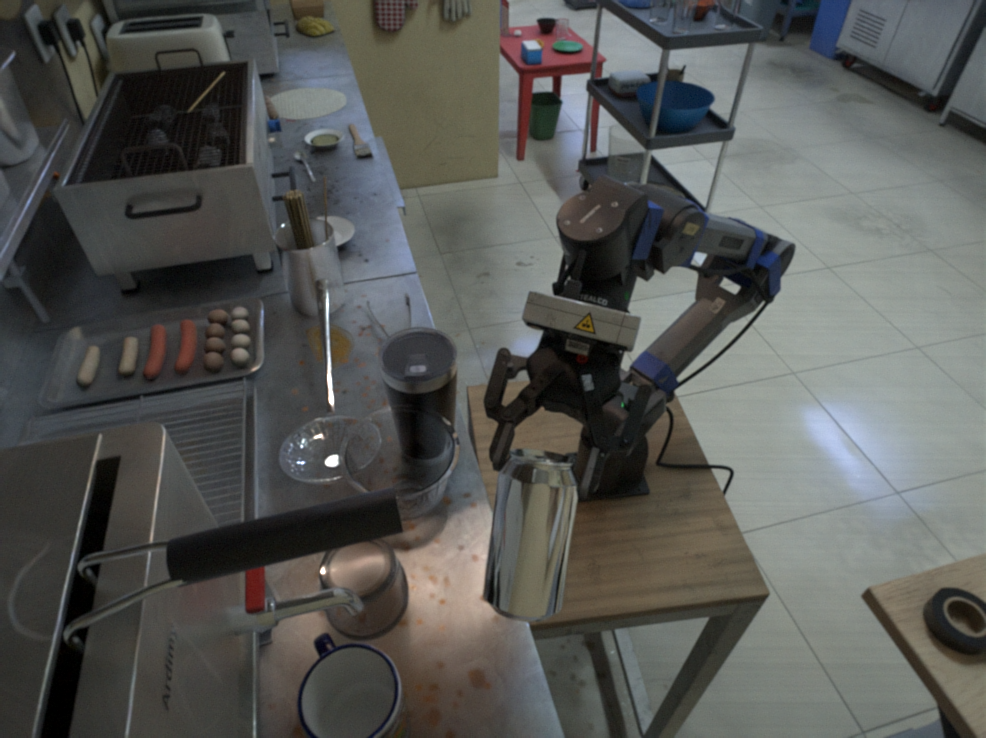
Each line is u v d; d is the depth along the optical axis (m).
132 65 1.465
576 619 0.725
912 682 1.412
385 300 1.035
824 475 1.825
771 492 1.783
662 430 0.928
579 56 3.038
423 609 0.659
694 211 0.572
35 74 1.156
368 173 1.352
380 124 2.796
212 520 0.461
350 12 2.467
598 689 1.405
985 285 2.482
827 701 1.385
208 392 0.856
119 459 0.384
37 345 0.958
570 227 0.522
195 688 0.363
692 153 3.313
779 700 1.387
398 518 0.311
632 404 0.522
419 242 2.708
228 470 0.743
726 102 3.809
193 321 0.993
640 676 1.295
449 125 2.880
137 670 0.294
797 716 1.364
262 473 0.785
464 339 2.255
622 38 4.687
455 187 3.052
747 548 0.789
